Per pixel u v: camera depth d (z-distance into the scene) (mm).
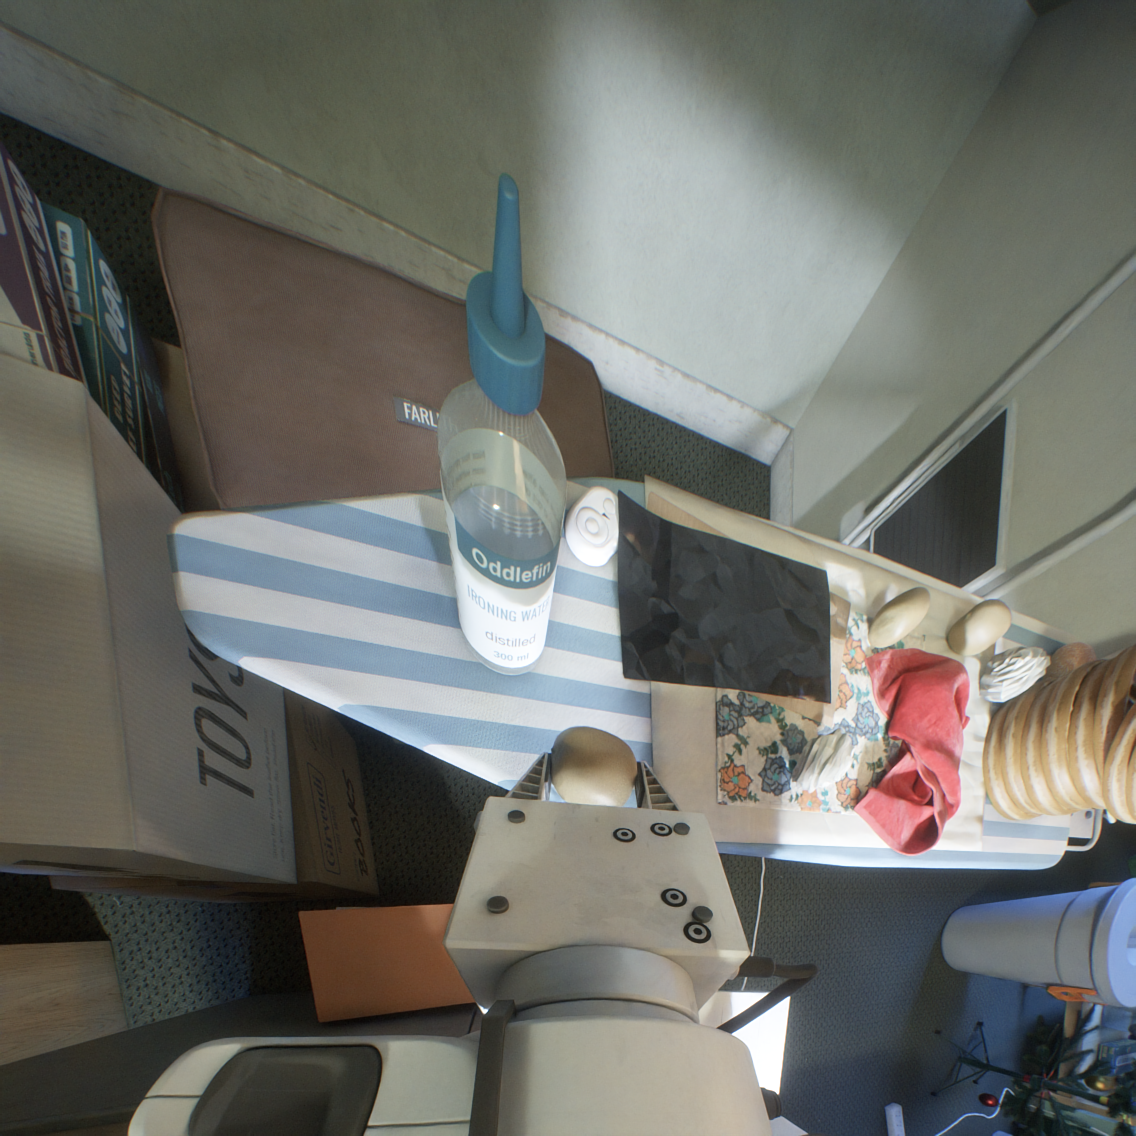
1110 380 586
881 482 919
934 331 795
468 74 655
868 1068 1684
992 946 1554
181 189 740
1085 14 583
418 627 248
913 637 393
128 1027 841
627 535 278
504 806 123
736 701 330
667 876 111
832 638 356
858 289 896
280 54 634
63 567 316
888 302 875
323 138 703
